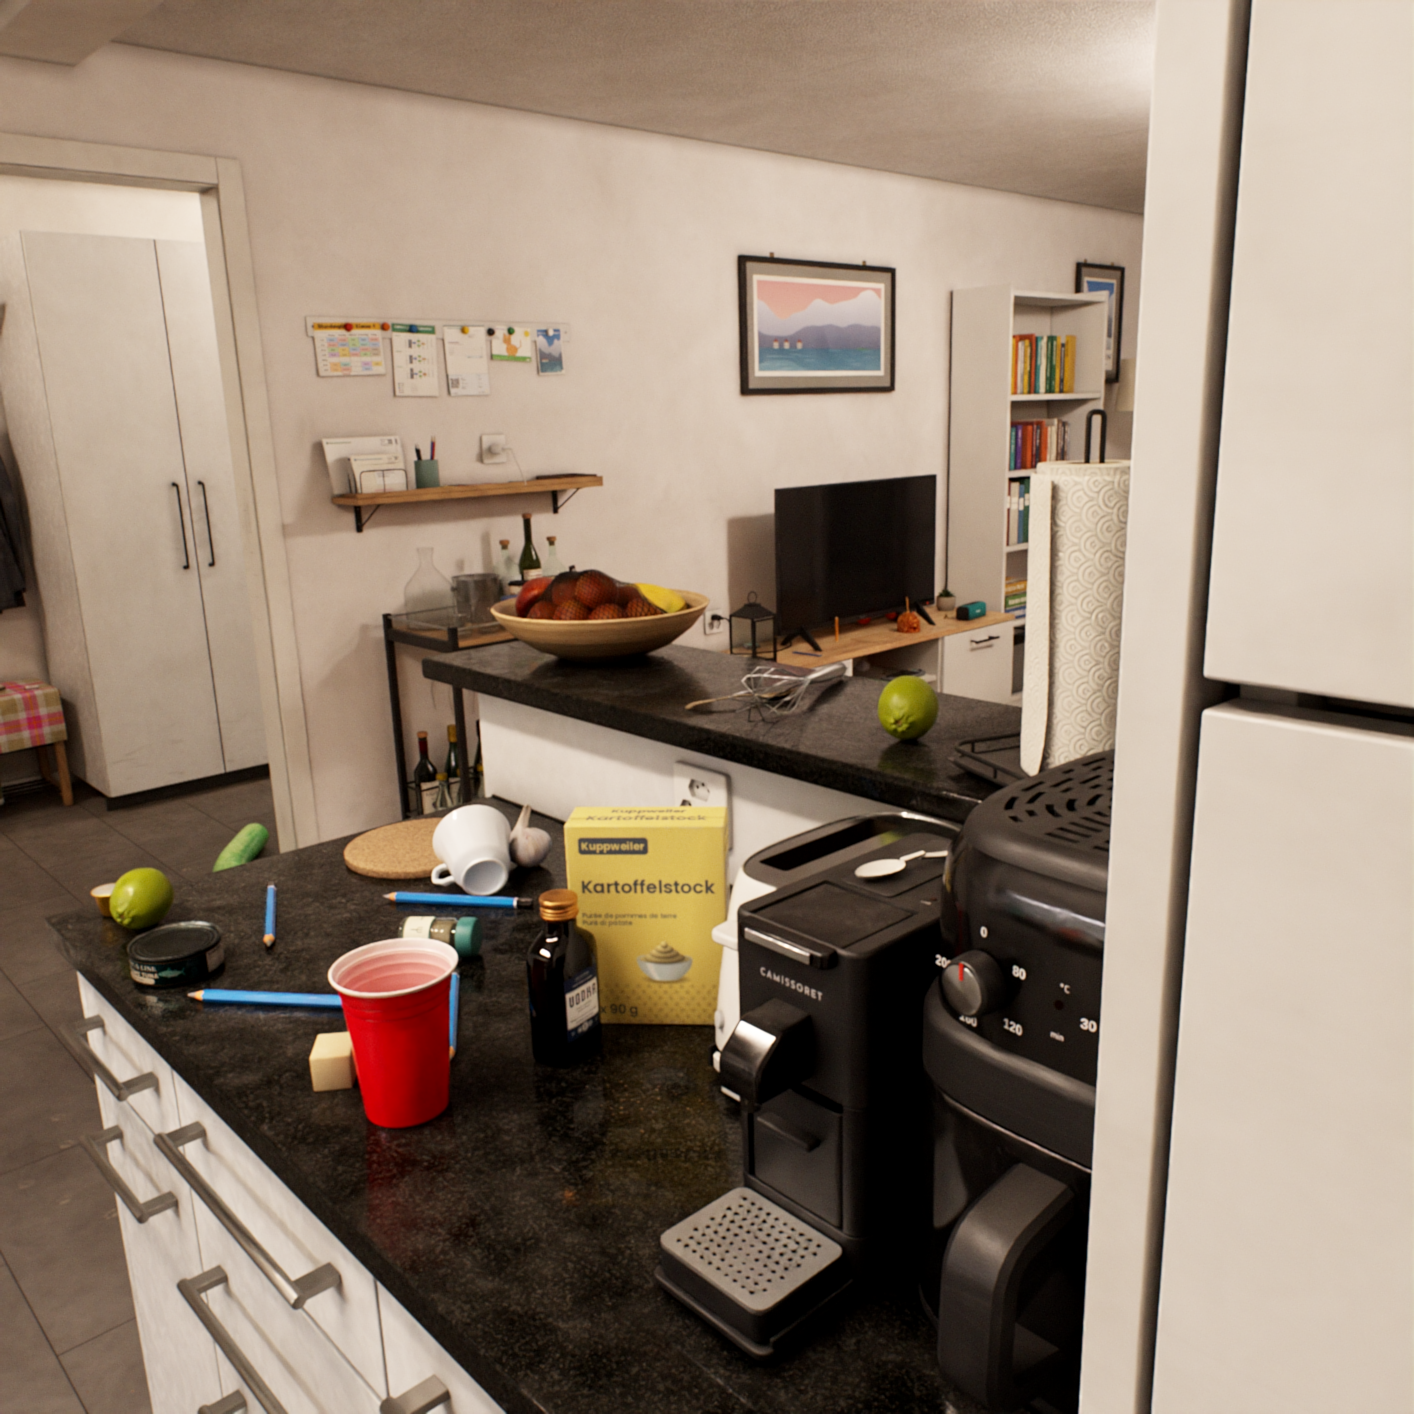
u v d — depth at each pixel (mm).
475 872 1333
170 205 4889
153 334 4363
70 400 4214
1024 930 584
